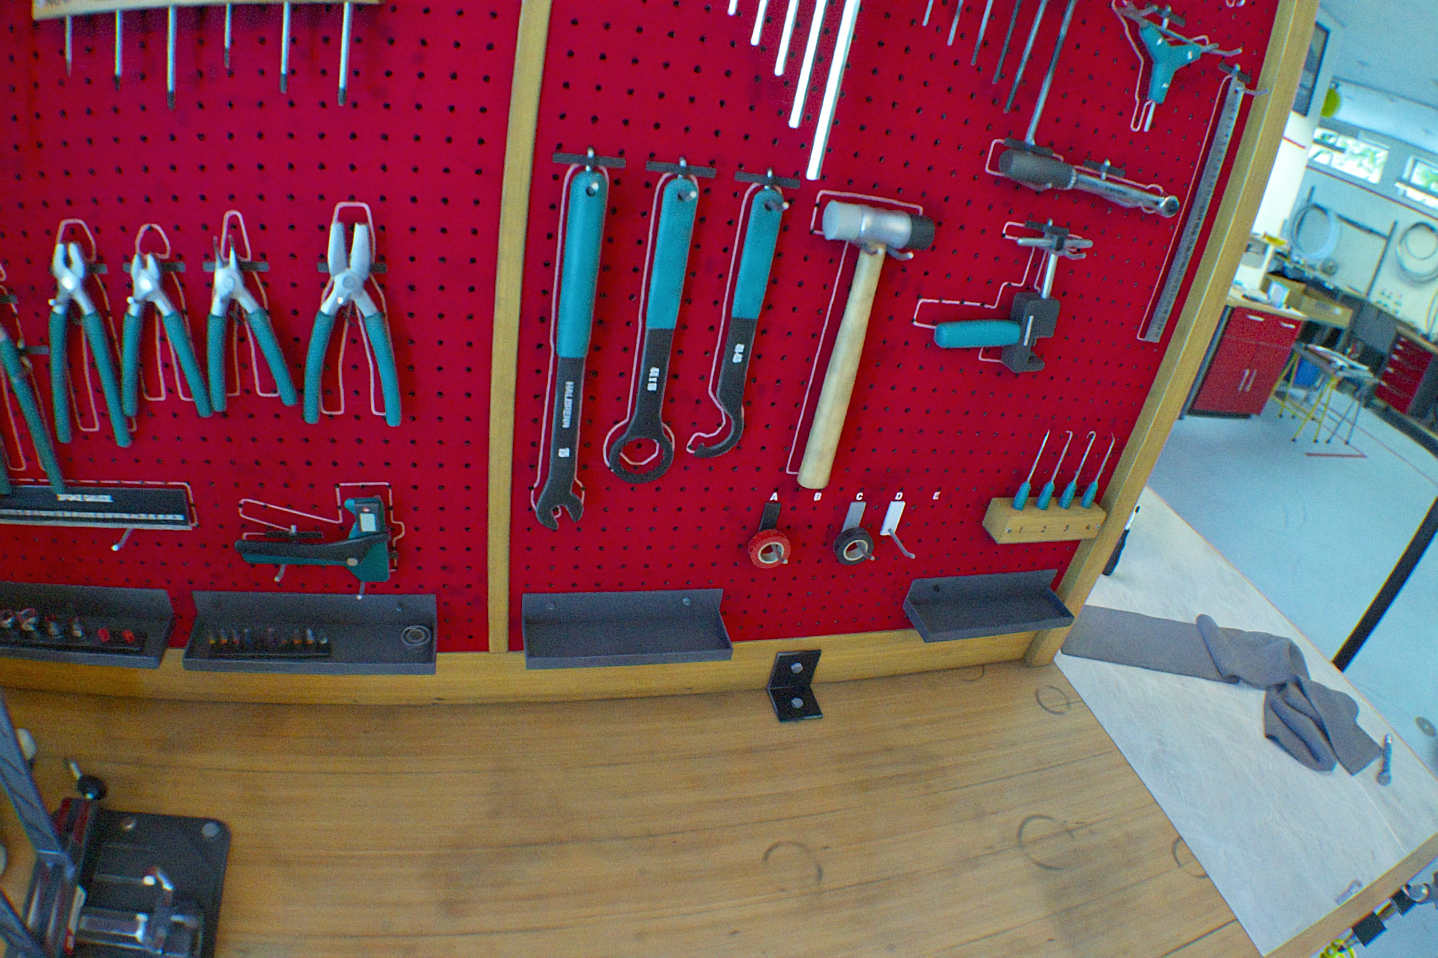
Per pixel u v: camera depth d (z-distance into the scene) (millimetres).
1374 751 990
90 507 624
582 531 795
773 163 637
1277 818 870
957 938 707
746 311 689
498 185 591
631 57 562
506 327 654
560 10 529
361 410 663
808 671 992
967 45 614
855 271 711
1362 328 6755
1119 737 993
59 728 688
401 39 510
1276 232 4795
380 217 579
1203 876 787
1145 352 858
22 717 679
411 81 529
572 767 838
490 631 832
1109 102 672
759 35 528
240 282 555
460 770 802
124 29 436
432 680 852
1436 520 1839
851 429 809
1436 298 5828
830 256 697
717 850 774
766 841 793
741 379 727
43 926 459
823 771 891
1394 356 5933
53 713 701
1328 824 859
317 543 697
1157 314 817
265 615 748
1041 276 764
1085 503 932
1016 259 746
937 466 867
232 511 679
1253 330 4519
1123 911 742
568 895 697
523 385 692
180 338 559
